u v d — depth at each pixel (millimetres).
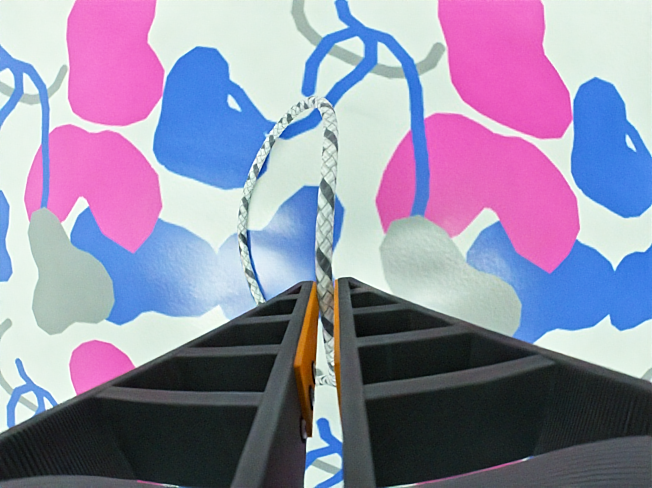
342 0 167
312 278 184
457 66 168
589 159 169
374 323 71
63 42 177
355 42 170
